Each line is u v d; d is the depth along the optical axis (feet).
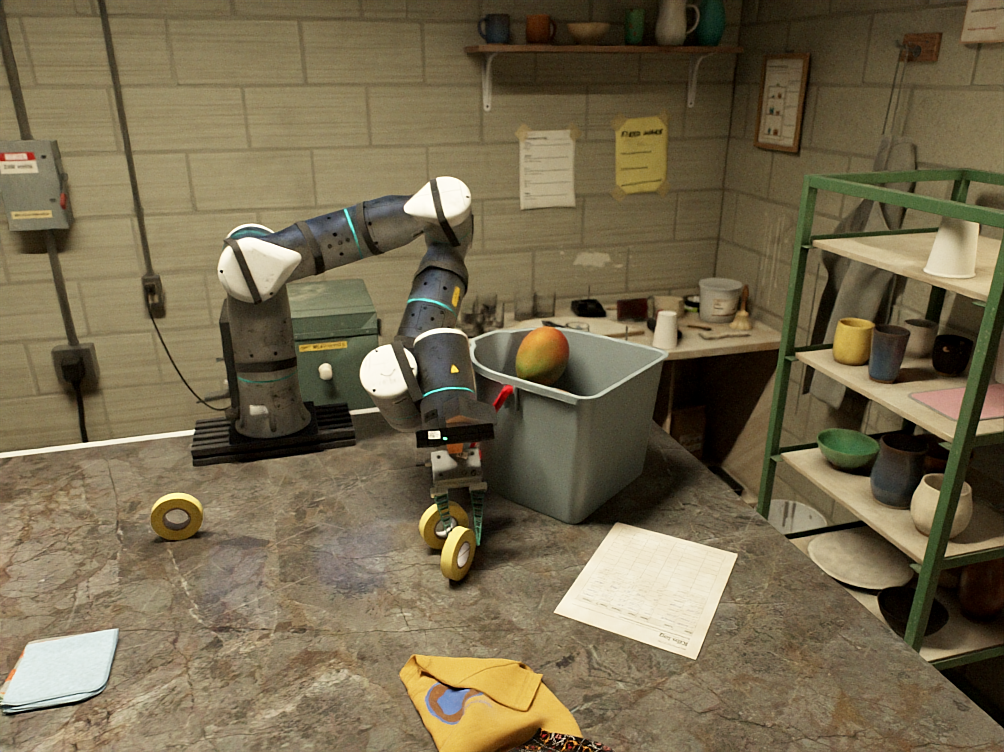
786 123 8.516
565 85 8.971
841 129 7.792
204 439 5.306
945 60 6.496
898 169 6.924
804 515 8.680
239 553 4.238
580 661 3.457
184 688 3.311
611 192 9.599
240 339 5.047
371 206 4.828
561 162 9.285
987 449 6.489
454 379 4.232
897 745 3.022
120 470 5.124
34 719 3.153
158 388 8.960
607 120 9.255
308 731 3.094
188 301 8.699
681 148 9.645
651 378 4.658
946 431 4.807
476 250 9.404
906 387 5.475
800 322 8.752
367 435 5.608
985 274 4.830
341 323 6.992
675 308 9.487
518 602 3.842
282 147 8.381
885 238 5.869
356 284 7.929
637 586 3.946
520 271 9.662
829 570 6.350
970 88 6.295
